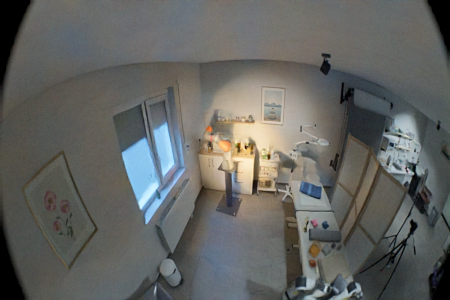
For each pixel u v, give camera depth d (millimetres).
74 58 344
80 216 682
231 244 2315
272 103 2823
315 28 565
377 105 1781
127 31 450
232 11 516
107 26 313
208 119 3318
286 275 1755
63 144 544
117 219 1128
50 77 269
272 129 3048
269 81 2674
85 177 774
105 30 330
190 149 2825
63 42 175
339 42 636
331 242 1378
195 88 2818
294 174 3324
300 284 690
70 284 393
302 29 639
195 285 1722
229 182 2774
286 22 590
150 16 410
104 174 992
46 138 374
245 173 3051
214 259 2090
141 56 1031
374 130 2070
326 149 2863
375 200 984
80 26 191
